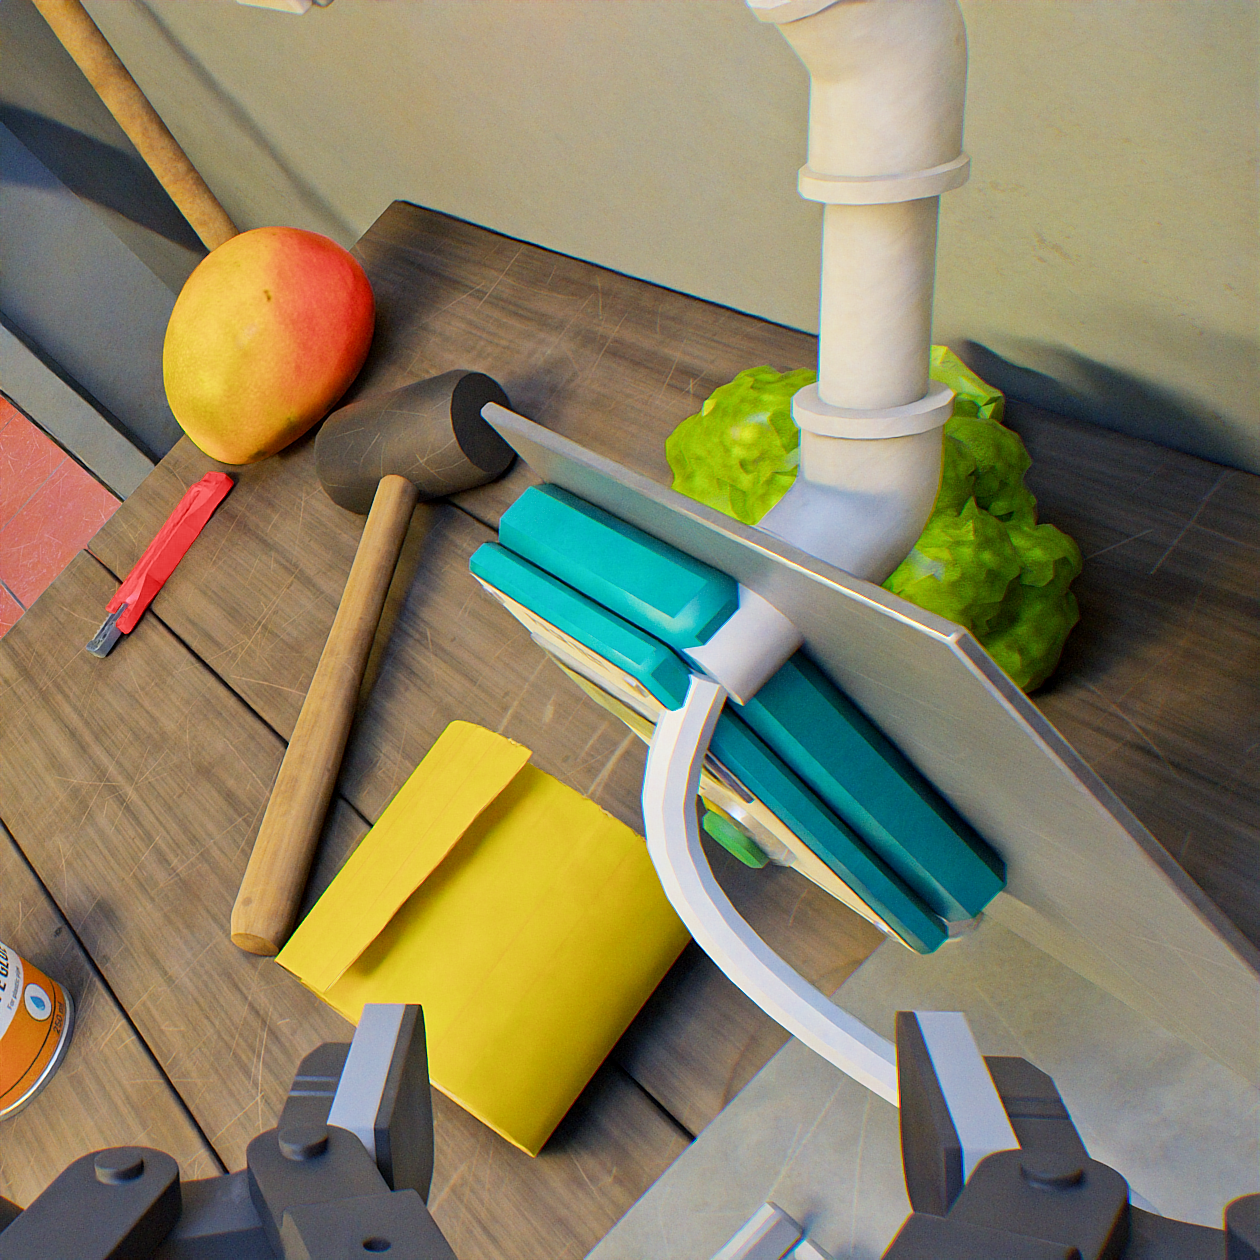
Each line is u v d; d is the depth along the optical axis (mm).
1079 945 625
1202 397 738
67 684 1271
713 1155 725
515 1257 765
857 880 575
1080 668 750
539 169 1075
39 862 1167
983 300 800
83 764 1198
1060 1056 660
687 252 1010
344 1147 210
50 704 1270
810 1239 664
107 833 1135
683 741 536
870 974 725
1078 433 819
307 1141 209
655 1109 762
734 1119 727
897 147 481
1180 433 776
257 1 1029
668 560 541
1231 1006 538
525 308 1159
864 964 729
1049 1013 671
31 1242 197
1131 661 738
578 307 1121
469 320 1194
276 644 1129
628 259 1092
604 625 547
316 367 1190
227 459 1214
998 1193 191
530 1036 733
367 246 1342
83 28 1410
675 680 530
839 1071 710
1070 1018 665
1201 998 558
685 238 994
